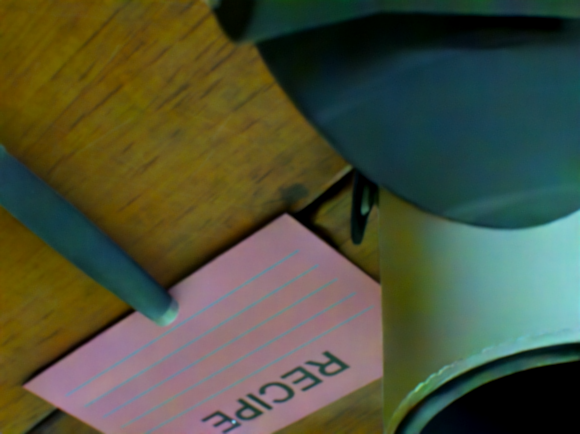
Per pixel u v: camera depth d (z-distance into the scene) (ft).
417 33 0.241
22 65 0.955
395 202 0.874
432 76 0.243
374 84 0.245
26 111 0.992
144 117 0.993
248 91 0.967
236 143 1.010
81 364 1.240
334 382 1.245
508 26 0.244
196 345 1.207
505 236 0.751
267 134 1.001
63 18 0.919
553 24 0.248
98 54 0.945
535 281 0.716
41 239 1.110
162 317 1.127
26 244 1.116
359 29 0.242
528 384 0.951
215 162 1.028
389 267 0.848
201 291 1.144
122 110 0.988
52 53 0.945
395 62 0.243
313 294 1.141
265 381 1.248
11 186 1.004
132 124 0.999
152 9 0.910
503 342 0.695
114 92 0.973
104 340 1.208
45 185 1.032
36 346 1.234
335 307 1.154
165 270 1.135
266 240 1.087
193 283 1.136
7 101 0.985
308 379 1.243
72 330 1.211
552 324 0.689
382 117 0.247
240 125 0.995
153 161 1.030
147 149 1.020
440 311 0.749
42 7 0.912
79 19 0.919
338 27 0.244
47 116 0.996
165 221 1.085
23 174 1.012
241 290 1.140
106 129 1.004
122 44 0.936
